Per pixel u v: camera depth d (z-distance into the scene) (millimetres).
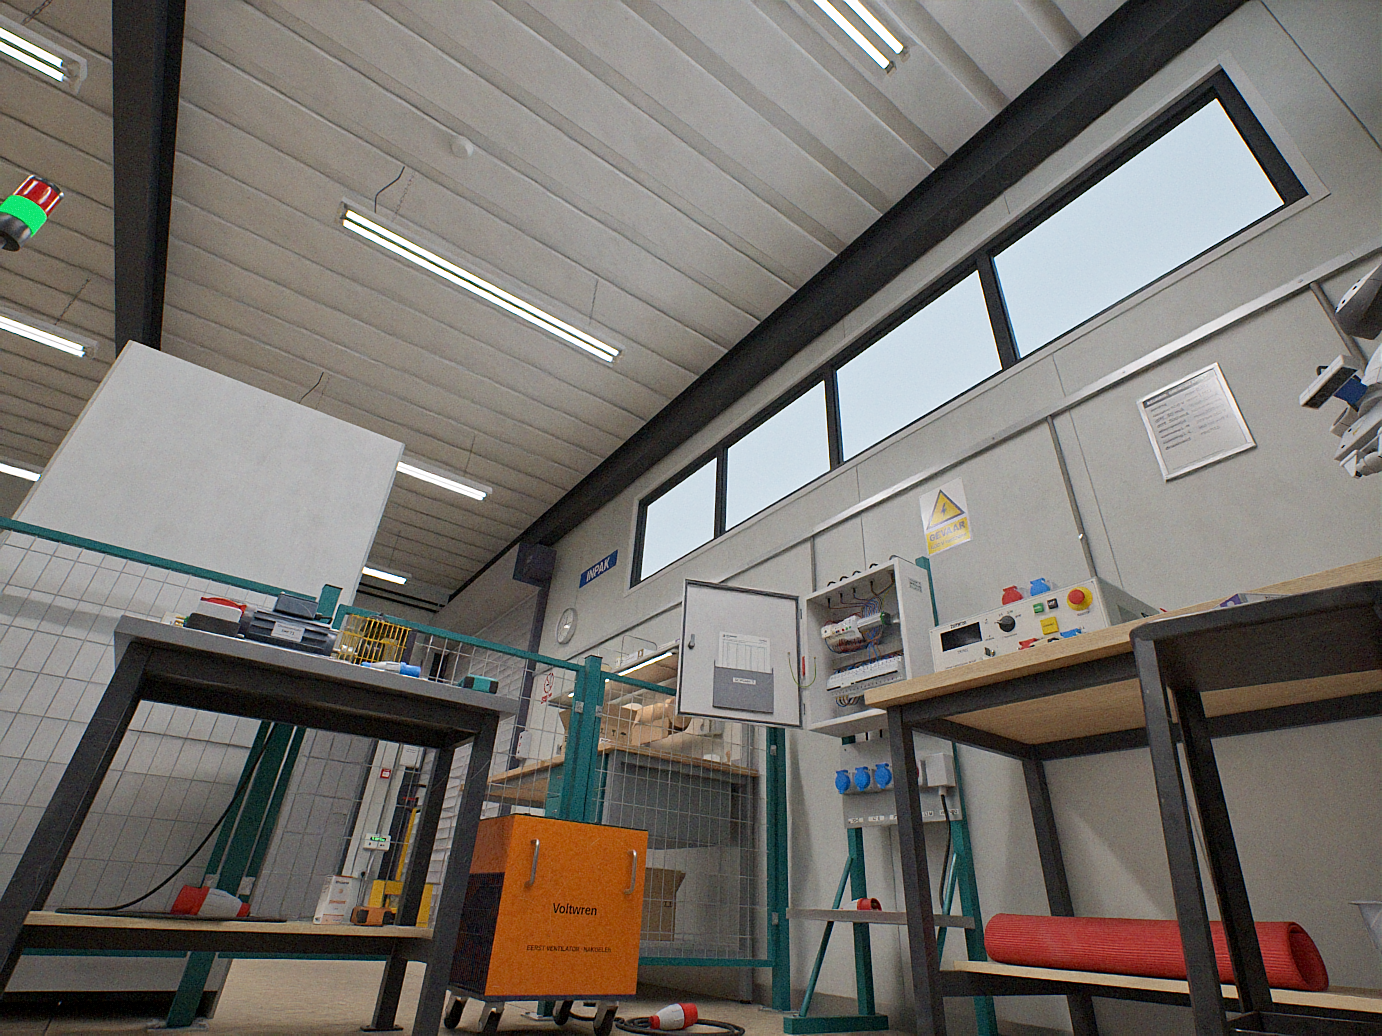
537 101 3256
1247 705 1687
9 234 1565
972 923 2023
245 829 1801
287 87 3258
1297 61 2270
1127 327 2437
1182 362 2234
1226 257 2236
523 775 3456
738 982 2843
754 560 3747
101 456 2079
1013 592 2365
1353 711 1569
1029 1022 1939
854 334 3746
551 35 3007
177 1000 1604
